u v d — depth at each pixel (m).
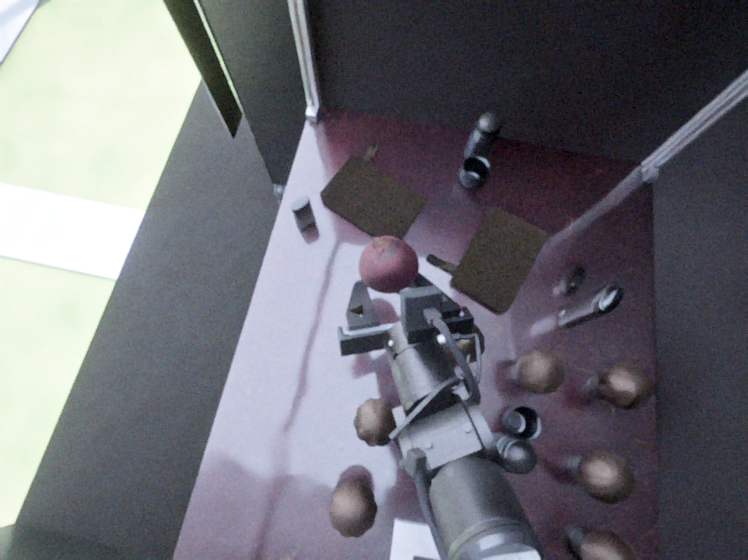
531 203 0.660
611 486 0.450
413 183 0.670
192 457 1.186
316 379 0.571
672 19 0.460
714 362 0.481
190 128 1.547
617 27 0.481
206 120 1.559
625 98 0.573
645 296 0.612
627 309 0.605
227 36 0.817
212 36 0.820
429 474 0.293
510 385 0.570
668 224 0.613
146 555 1.109
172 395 1.240
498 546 0.221
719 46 0.477
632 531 0.514
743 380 0.438
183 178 1.478
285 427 0.551
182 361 1.273
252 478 0.531
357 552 0.505
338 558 0.503
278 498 0.524
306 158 0.684
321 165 0.680
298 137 1.095
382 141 0.696
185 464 1.180
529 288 0.615
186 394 1.242
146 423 1.215
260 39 0.808
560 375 0.490
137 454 1.188
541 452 0.543
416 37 0.551
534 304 0.607
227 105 1.134
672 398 0.535
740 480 0.419
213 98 1.051
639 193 0.667
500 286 0.596
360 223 0.629
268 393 0.564
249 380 0.570
